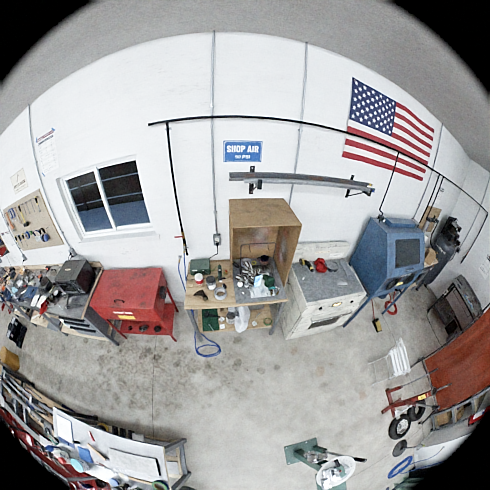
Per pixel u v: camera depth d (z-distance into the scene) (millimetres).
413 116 952
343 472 349
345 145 1264
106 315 1569
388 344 1950
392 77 662
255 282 1676
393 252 1512
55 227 1367
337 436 1110
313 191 1583
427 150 1190
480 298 1158
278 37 635
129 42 450
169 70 766
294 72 859
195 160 1287
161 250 1831
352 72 793
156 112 975
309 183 1249
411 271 1571
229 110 1057
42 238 1308
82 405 1107
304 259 1895
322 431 1207
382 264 1577
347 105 1024
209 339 2178
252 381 1775
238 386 1725
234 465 941
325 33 439
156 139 1117
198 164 1313
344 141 1256
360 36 319
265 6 266
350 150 1297
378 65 588
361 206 1743
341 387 1614
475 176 1095
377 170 1448
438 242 2116
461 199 1641
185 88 893
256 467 917
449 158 1214
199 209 1583
